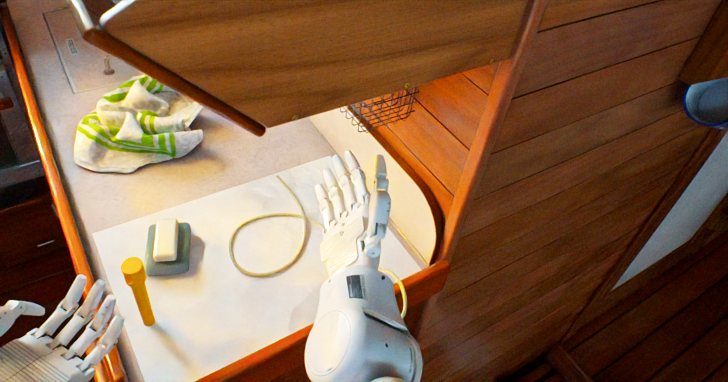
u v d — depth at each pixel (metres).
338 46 0.446
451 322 1.067
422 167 0.812
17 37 1.177
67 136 0.973
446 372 1.289
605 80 0.746
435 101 0.735
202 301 0.766
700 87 0.914
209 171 0.951
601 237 1.264
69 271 1.825
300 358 0.735
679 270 2.149
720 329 1.965
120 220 0.852
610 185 1.053
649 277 2.011
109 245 0.816
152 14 0.344
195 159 0.969
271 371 0.711
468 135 0.698
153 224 0.823
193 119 0.995
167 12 0.348
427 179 0.811
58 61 1.129
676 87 0.911
